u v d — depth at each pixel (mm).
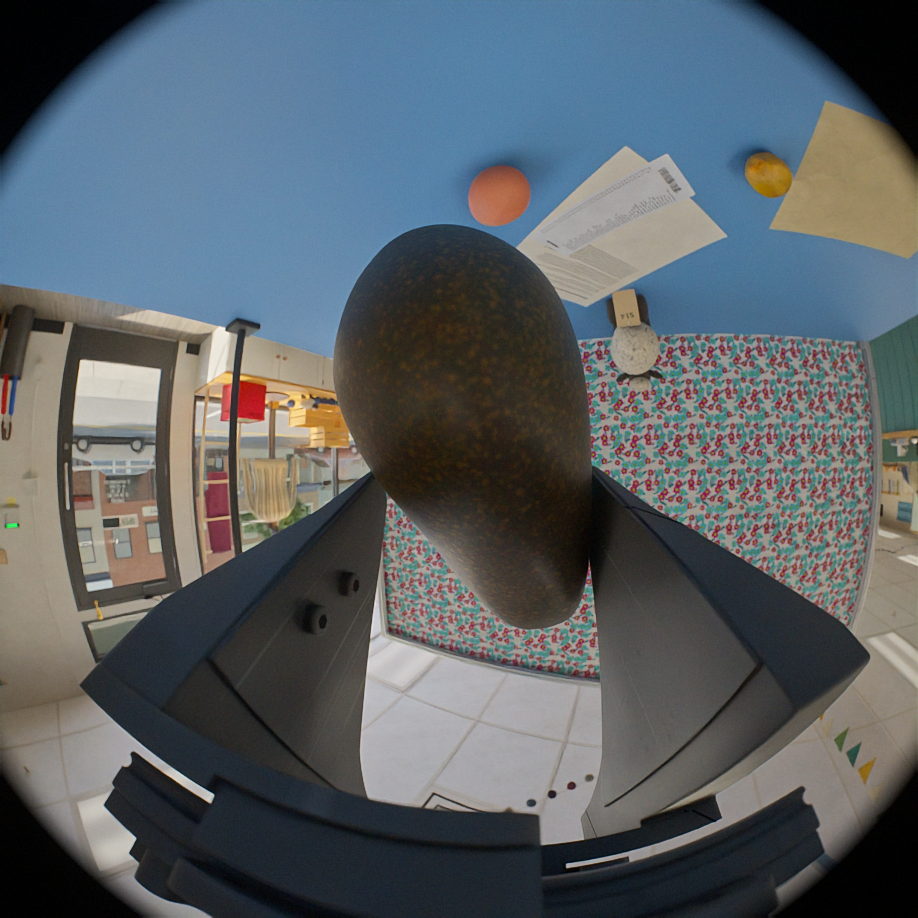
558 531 64
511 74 117
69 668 834
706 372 560
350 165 210
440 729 1627
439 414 51
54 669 710
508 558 66
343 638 62
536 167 220
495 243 53
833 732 552
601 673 66
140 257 234
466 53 99
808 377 429
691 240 280
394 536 952
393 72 113
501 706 1848
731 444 539
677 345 589
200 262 299
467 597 841
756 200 170
